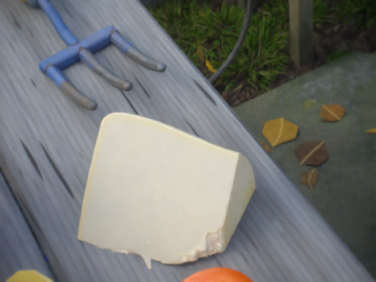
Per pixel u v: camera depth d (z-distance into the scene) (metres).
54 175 0.663
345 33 1.959
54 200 0.645
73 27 0.787
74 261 0.604
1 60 0.770
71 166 0.669
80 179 0.658
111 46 0.761
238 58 1.939
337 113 1.783
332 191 1.647
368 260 1.529
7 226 0.634
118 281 0.588
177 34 1.993
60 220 0.631
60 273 0.602
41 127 0.703
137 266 0.594
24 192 0.655
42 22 0.798
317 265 0.577
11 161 0.679
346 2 2.021
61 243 0.616
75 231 0.623
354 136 1.737
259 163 0.645
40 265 0.606
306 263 0.579
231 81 1.893
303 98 1.830
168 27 2.049
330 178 1.670
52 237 0.621
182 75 0.723
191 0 2.115
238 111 1.828
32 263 0.608
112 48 0.759
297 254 0.585
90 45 0.750
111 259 0.601
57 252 0.611
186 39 1.996
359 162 1.689
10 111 0.721
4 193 0.658
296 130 1.761
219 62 1.924
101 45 0.756
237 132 0.670
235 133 0.669
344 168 1.683
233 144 0.661
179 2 2.110
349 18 1.983
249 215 0.614
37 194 0.652
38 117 0.712
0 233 0.631
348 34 1.956
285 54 1.929
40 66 0.741
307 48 1.872
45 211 0.639
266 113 1.813
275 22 2.017
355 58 1.896
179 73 0.725
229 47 1.966
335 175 1.674
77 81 0.735
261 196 0.623
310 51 1.884
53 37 0.780
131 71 0.736
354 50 1.916
